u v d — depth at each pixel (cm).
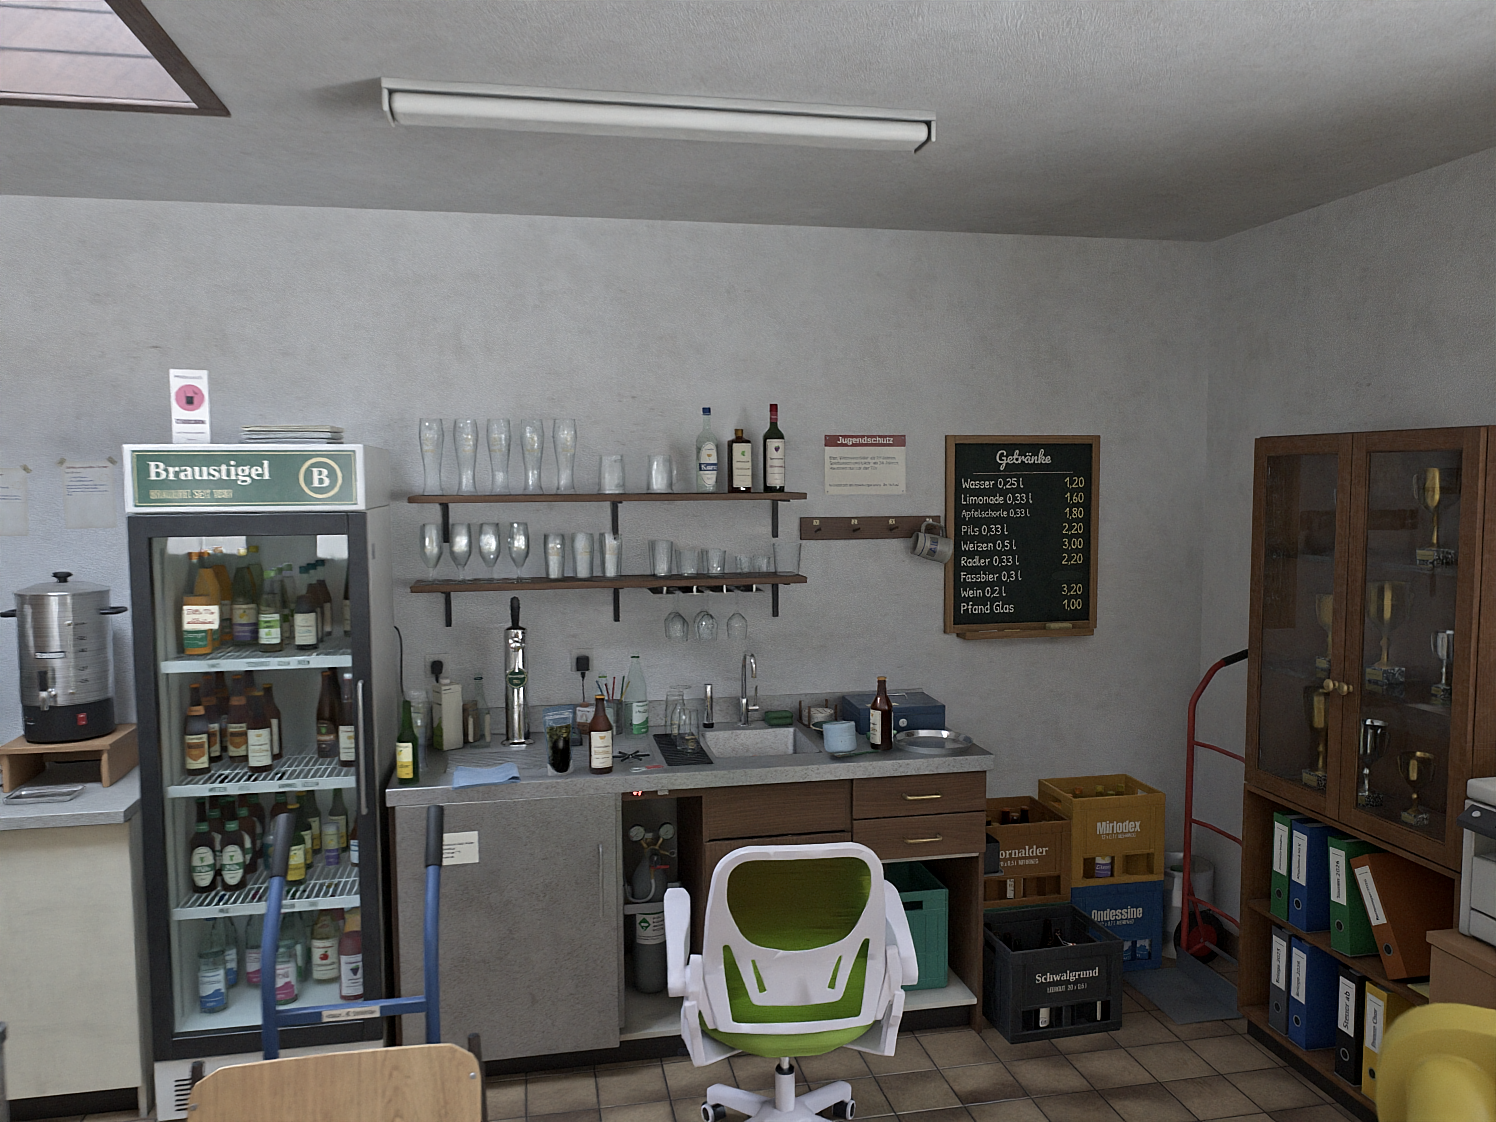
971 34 219.9
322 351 361.7
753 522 393.9
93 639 326.2
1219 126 279.3
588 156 302.9
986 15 210.8
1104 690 425.7
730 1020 261.2
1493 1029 99.9
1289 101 260.7
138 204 347.8
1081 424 415.5
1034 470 411.7
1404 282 329.3
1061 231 400.4
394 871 319.8
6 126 274.0
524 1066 337.7
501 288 371.1
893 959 265.8
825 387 395.3
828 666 403.4
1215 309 418.8
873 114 262.9
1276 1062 341.9
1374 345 341.4
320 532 303.7
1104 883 399.2
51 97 251.4
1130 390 418.4
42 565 350.3
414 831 315.6
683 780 329.7
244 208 353.9
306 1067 174.3
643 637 389.4
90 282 346.9
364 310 363.2
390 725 351.6
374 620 319.2
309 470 301.8
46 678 314.6
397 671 373.9
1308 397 370.4
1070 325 411.7
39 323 344.9
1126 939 402.6
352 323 362.8
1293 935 337.5
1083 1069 338.2
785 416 393.3
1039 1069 338.4
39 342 345.3
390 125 252.6
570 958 327.2
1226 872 419.4
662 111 254.2
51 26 250.3
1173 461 424.1
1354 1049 310.9
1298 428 375.5
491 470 374.9
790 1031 261.2
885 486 401.9
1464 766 270.7
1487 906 252.2
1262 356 392.9
